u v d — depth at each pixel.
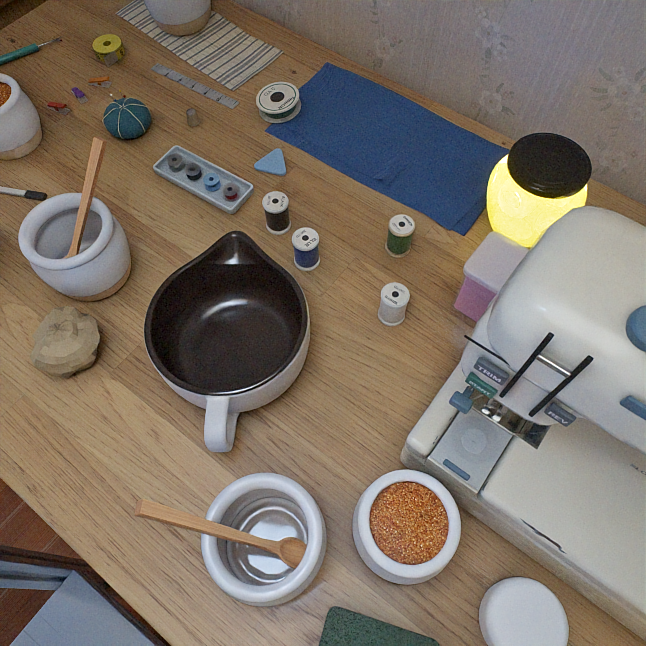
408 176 0.704
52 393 0.575
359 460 0.540
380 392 0.572
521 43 0.663
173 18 0.794
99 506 0.522
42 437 0.554
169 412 0.564
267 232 0.667
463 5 0.674
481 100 0.759
